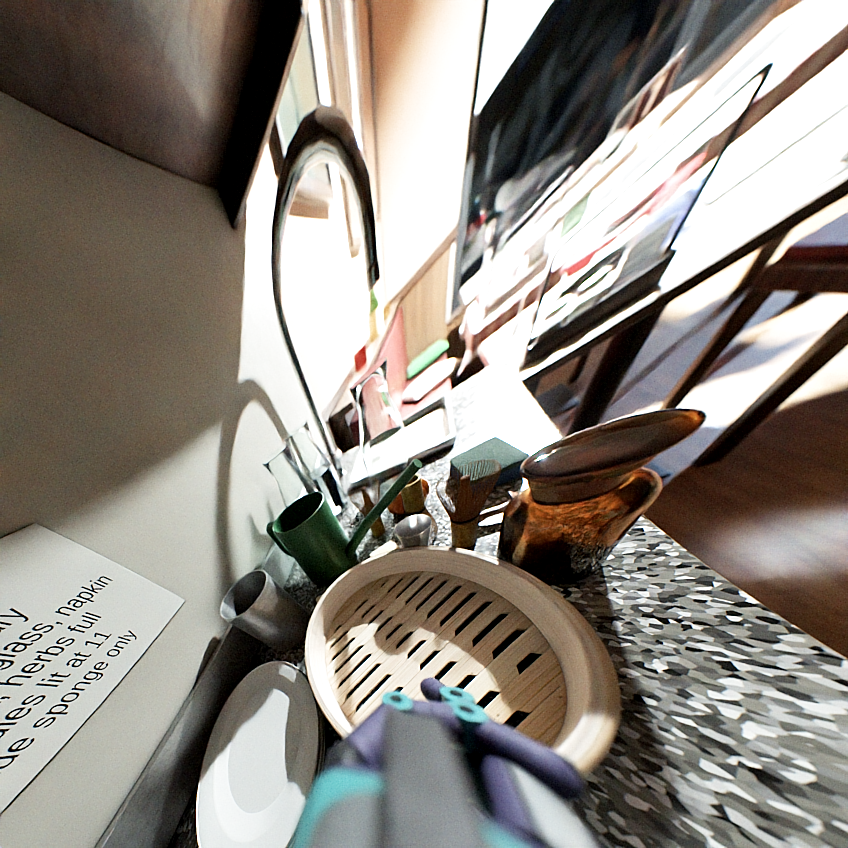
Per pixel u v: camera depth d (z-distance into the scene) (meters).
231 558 0.393
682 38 1.910
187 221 0.419
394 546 0.368
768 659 0.171
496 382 0.556
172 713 0.293
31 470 0.227
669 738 0.163
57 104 0.303
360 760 0.073
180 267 0.393
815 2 1.173
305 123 0.392
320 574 0.391
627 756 0.164
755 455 1.002
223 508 0.390
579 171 1.851
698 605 0.192
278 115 0.746
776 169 0.747
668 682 0.175
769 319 1.334
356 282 1.449
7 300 0.243
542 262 1.240
